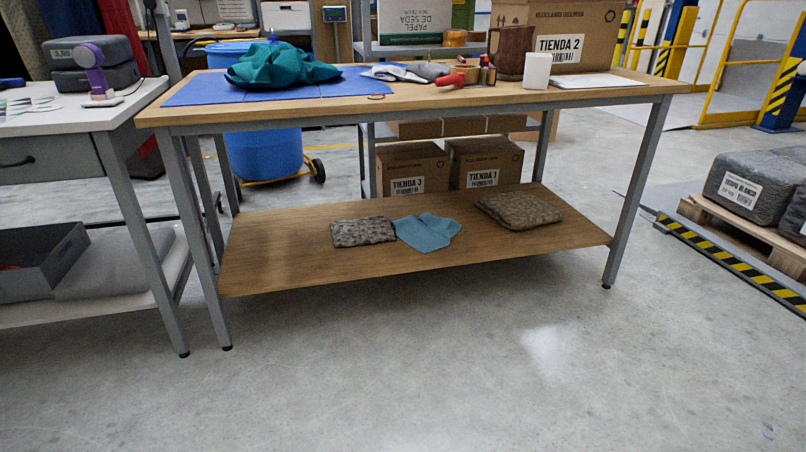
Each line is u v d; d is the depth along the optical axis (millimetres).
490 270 2004
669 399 1361
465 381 1434
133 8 3752
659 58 5056
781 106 3814
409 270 1620
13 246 1674
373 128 2083
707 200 2223
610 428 1274
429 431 1272
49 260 1459
